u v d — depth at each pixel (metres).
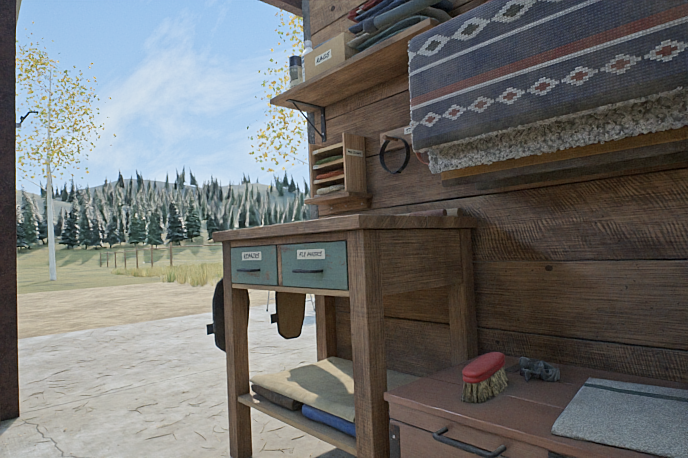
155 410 2.176
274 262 1.418
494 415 0.861
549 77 0.913
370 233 1.134
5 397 2.117
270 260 1.435
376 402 1.108
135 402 2.307
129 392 2.483
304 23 2.177
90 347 3.789
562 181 1.264
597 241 1.194
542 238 1.307
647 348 1.107
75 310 6.593
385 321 1.777
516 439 0.788
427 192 1.621
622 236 1.149
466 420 0.865
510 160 1.127
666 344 1.076
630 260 1.137
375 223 1.122
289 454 1.647
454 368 1.199
